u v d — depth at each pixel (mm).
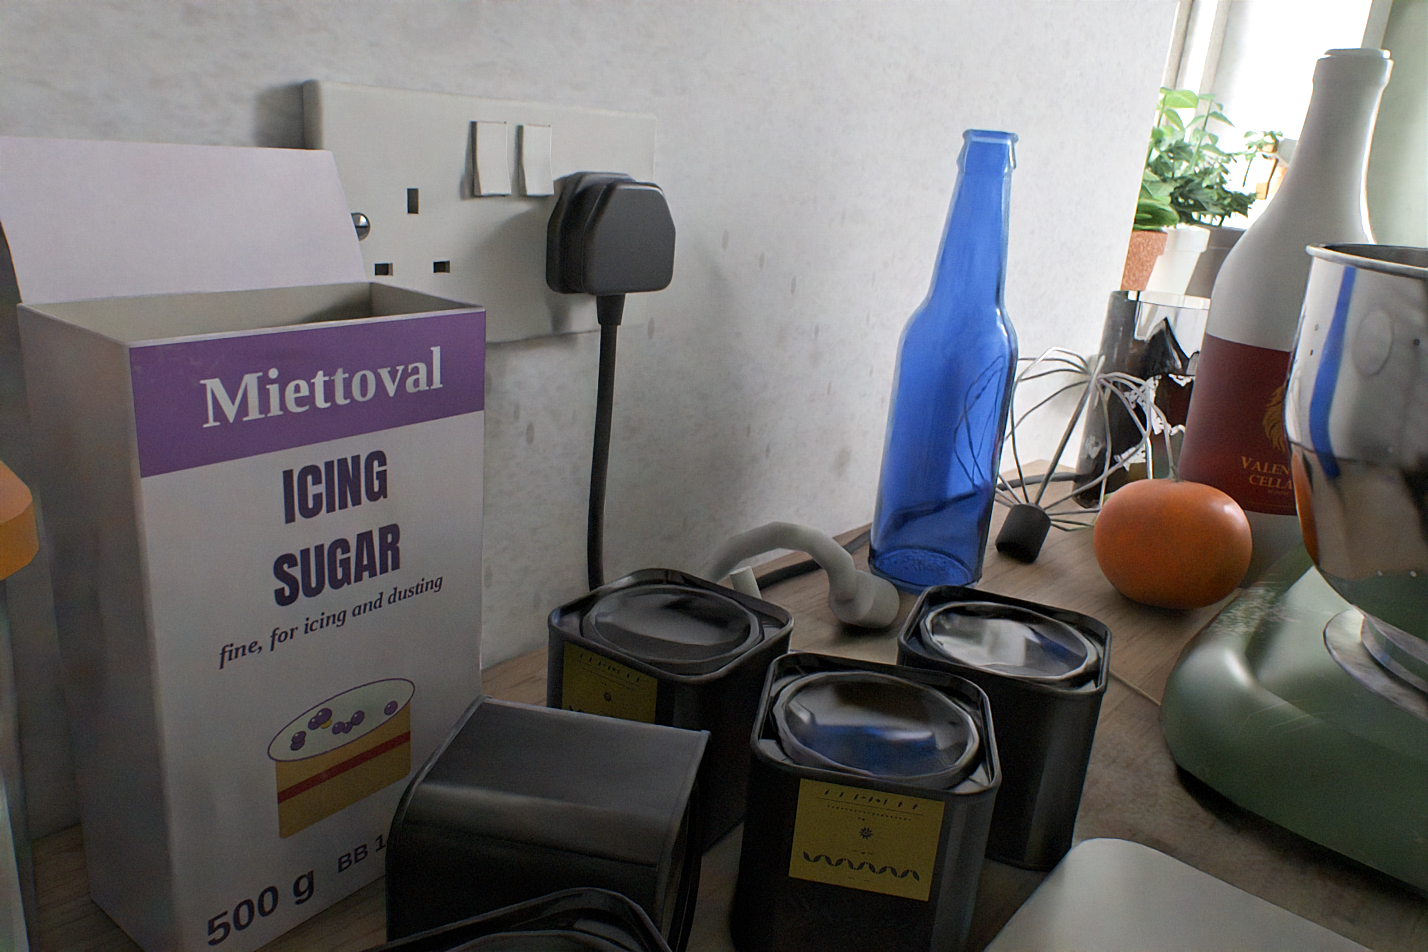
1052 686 327
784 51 475
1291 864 353
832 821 271
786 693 307
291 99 317
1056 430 830
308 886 289
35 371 243
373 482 273
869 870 273
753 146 477
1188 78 1271
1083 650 352
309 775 280
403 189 342
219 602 246
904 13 535
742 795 346
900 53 542
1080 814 370
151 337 268
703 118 449
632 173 414
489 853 237
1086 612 538
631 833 238
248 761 263
